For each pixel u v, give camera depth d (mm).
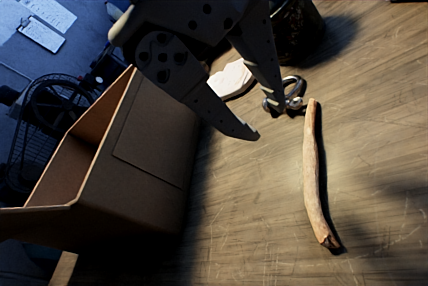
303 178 189
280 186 200
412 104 158
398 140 153
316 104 210
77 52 2362
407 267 122
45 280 1318
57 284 427
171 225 252
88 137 485
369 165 159
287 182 197
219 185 254
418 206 130
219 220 230
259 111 267
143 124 270
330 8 267
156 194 252
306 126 198
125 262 308
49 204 415
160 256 265
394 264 126
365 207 148
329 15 262
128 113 262
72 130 471
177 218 260
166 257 257
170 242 265
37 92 1468
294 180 193
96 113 421
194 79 107
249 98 293
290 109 227
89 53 2455
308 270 154
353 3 245
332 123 194
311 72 239
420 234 124
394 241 130
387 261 128
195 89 110
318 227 152
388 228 135
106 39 2672
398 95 167
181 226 260
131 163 243
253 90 295
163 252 265
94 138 485
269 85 139
